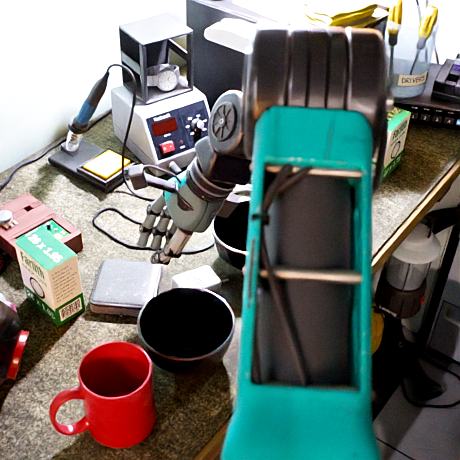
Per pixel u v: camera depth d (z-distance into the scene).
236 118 0.773
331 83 0.473
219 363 0.926
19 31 1.126
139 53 1.222
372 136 0.484
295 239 0.453
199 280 0.993
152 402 0.819
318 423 0.397
